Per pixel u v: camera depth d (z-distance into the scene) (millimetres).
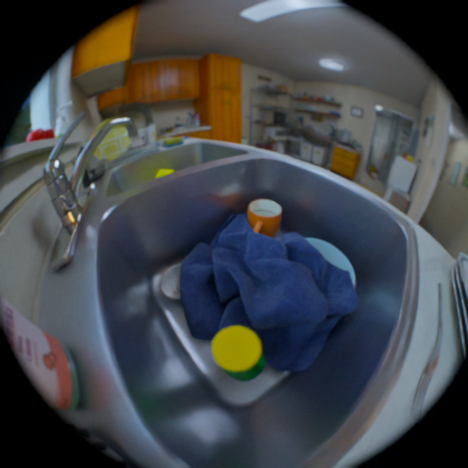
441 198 1382
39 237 106
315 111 2751
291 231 418
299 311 187
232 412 123
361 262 276
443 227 1176
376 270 222
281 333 217
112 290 125
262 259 259
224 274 254
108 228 194
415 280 93
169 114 1885
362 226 254
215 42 960
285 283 222
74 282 95
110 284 128
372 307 142
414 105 821
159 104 1662
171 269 316
